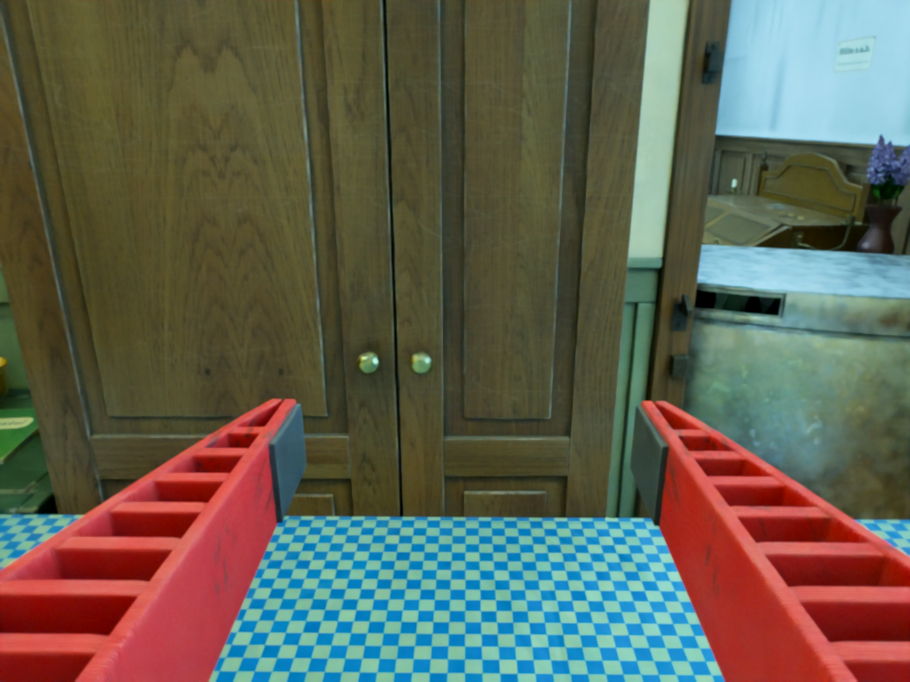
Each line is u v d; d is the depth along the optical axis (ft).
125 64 2.486
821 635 0.201
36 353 2.854
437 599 2.321
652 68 4.064
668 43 4.018
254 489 0.317
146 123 2.555
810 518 0.269
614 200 2.650
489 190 2.645
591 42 2.485
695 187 4.264
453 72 2.517
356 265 2.733
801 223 9.110
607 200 2.650
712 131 4.151
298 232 2.697
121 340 2.848
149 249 2.718
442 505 3.115
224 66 2.489
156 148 2.586
